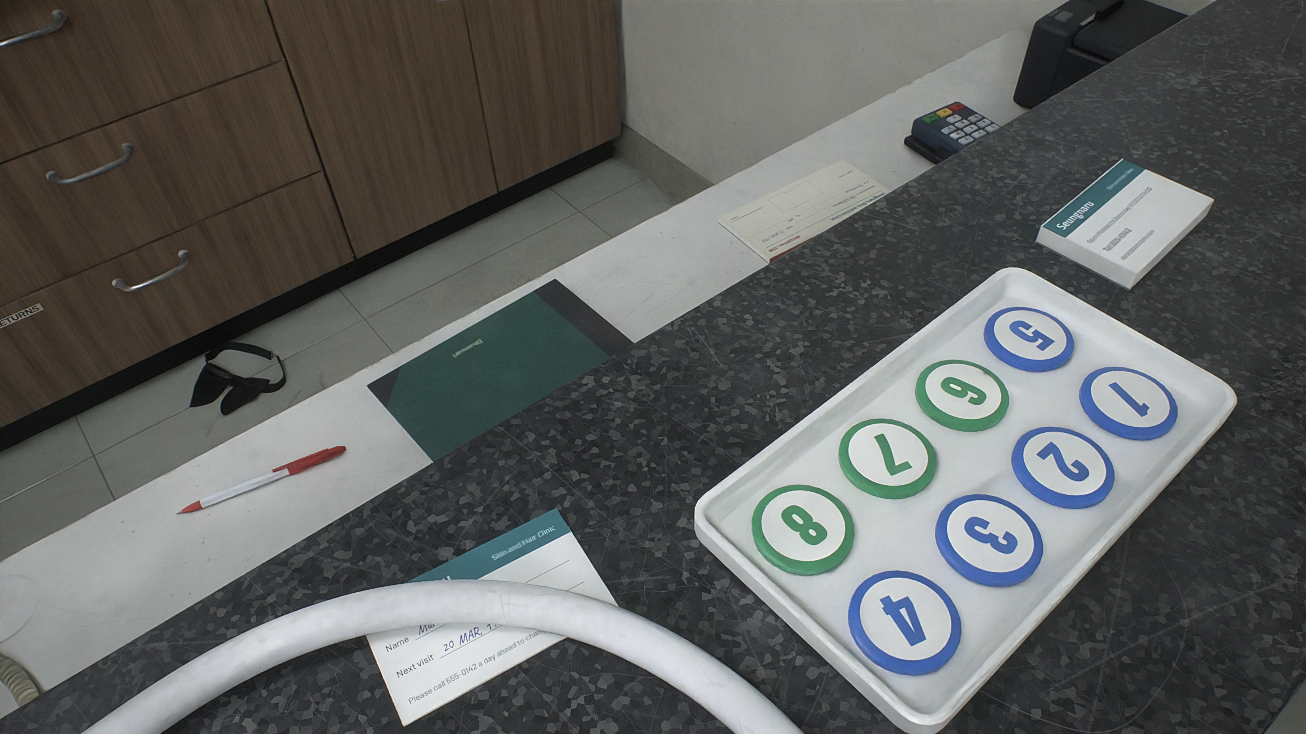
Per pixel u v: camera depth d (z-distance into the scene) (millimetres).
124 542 760
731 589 361
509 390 840
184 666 329
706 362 446
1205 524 375
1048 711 325
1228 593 354
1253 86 604
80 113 1507
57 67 1446
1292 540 369
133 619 712
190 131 1641
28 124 1466
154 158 1627
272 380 1921
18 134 1465
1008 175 543
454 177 2083
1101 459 388
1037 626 347
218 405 1877
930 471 387
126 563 747
